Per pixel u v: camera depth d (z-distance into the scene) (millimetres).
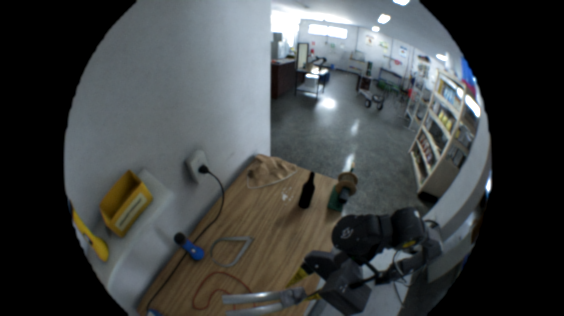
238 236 676
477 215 1068
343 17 4649
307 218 754
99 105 194
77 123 122
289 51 6926
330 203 809
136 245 386
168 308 358
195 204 686
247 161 1036
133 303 263
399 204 1751
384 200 1817
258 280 534
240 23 526
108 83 197
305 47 3824
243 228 707
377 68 7010
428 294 681
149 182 359
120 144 300
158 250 499
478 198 446
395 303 396
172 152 498
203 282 499
